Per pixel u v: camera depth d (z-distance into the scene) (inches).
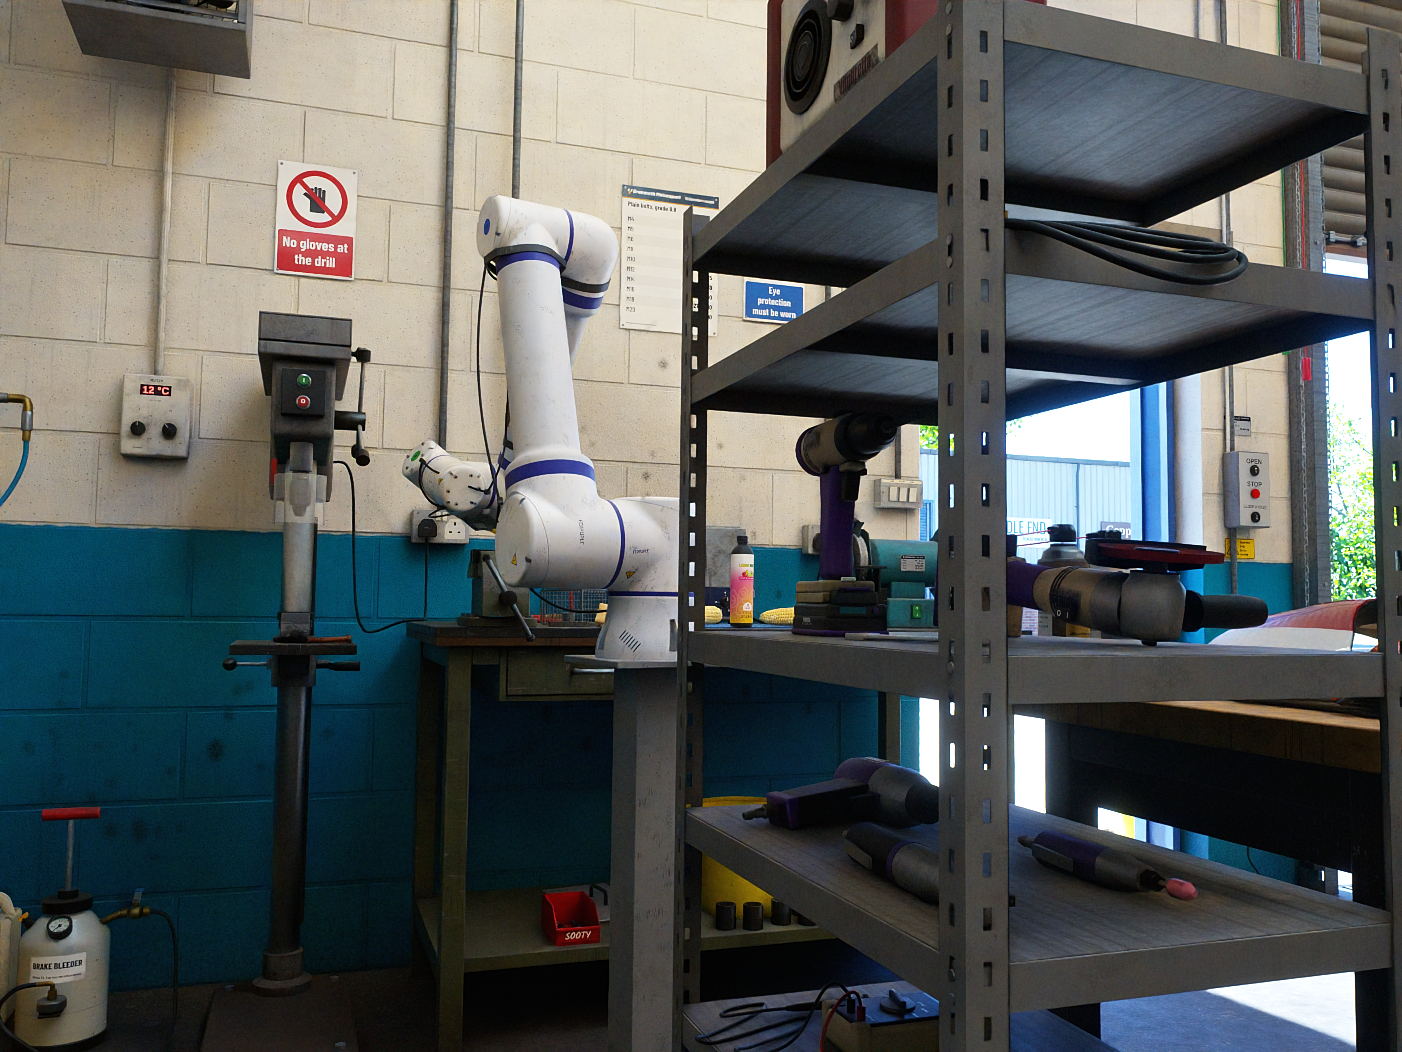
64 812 96.95
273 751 114.08
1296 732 43.53
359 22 121.15
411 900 117.53
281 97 118.07
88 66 112.28
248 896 112.52
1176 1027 102.88
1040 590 46.46
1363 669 37.19
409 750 118.37
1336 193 160.99
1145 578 41.10
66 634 108.71
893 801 50.74
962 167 33.26
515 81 123.82
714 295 132.37
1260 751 45.12
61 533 109.08
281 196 117.32
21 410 108.57
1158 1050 97.46
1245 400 157.66
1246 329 44.21
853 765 54.32
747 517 132.24
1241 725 46.07
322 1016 96.93
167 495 112.29
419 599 119.61
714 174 133.46
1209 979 34.45
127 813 109.47
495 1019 102.68
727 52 134.97
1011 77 38.73
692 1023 53.10
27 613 107.73
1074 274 34.38
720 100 134.28
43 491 108.80
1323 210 151.99
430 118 122.98
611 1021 79.30
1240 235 158.96
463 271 123.18
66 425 109.75
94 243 111.50
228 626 113.40
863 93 39.64
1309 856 46.93
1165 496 157.93
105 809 108.88
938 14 34.85
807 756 132.93
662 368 129.95
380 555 118.59
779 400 59.12
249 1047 90.04
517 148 123.24
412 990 110.03
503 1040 97.79
